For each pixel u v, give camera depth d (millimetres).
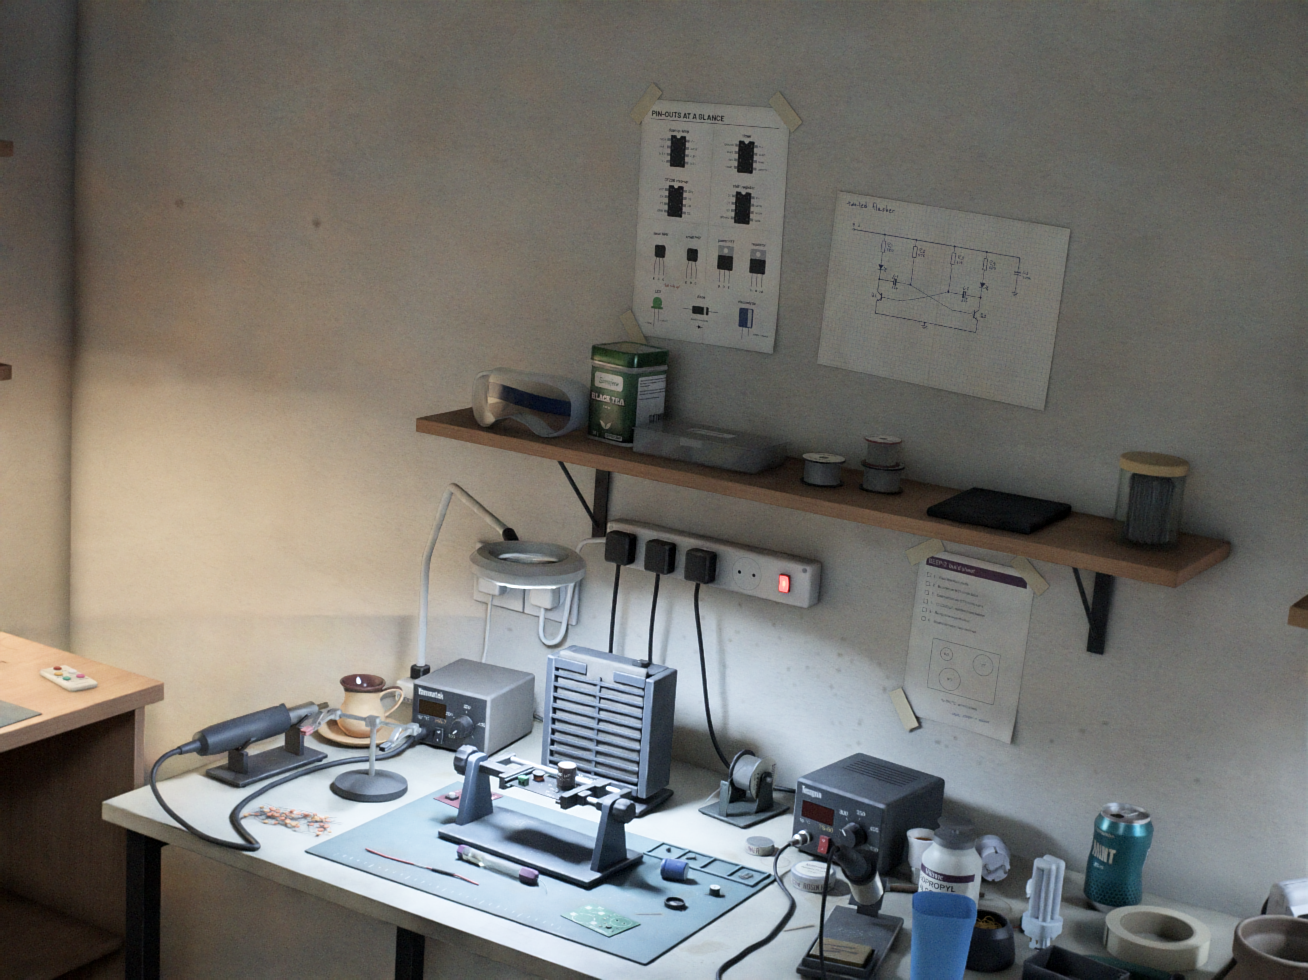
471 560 2379
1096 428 2422
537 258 2797
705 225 2653
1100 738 2476
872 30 2494
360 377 2988
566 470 2709
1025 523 2324
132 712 2812
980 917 2261
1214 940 2326
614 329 2750
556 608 2856
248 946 3282
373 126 2909
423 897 2294
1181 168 2323
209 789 2553
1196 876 2438
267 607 3151
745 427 2668
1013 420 2474
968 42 2433
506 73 2779
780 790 2679
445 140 2848
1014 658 2519
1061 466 2451
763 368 2641
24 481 3253
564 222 2766
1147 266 2361
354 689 2723
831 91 2534
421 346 2922
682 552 2705
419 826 2480
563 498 2833
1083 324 2411
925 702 2590
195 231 3114
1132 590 2428
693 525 2731
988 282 2463
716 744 2718
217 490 3169
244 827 2430
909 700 2600
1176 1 2298
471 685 2736
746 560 2656
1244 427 2330
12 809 2974
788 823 2580
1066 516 2419
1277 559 2332
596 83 2708
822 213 2565
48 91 3156
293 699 3151
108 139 3180
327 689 3111
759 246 2616
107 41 3151
